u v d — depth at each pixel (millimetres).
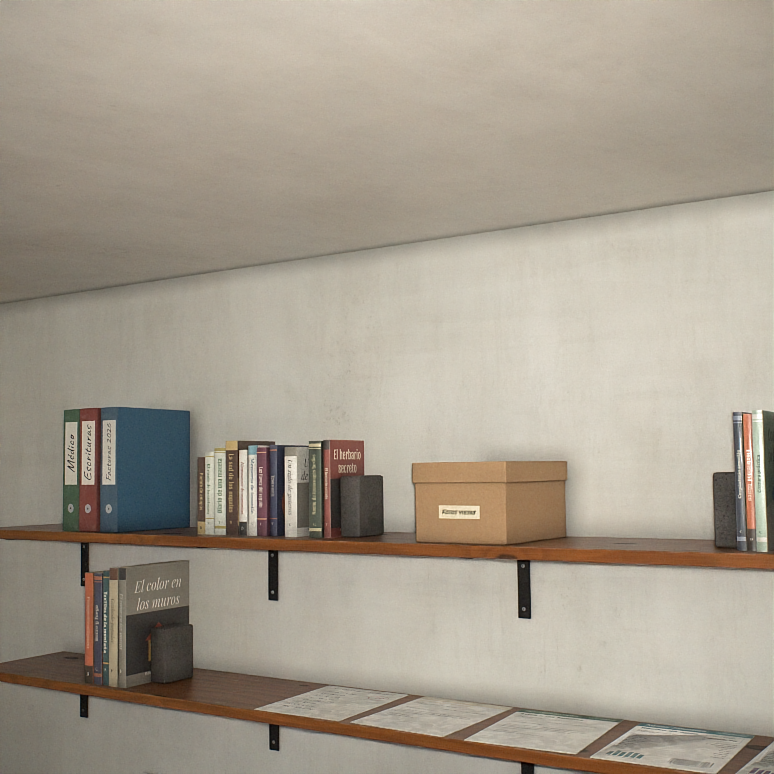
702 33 1260
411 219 2192
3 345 3192
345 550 2110
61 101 1465
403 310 2424
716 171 1857
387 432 2428
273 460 2311
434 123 1582
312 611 2514
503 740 1933
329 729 2107
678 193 2006
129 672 2464
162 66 1344
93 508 2533
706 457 2031
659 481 2078
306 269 2582
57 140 1637
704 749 1848
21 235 2288
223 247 2443
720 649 1996
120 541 2454
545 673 2185
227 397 2696
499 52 1313
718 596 2003
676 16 1211
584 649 2142
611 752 1839
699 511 2032
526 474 2010
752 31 1255
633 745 1883
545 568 2198
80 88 1416
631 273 2134
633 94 1467
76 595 2957
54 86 1407
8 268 2655
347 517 2233
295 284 2598
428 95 1463
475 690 2269
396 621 2386
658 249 2106
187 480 2706
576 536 2165
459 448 2324
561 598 2175
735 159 1785
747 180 1918
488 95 1465
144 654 2508
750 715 1959
